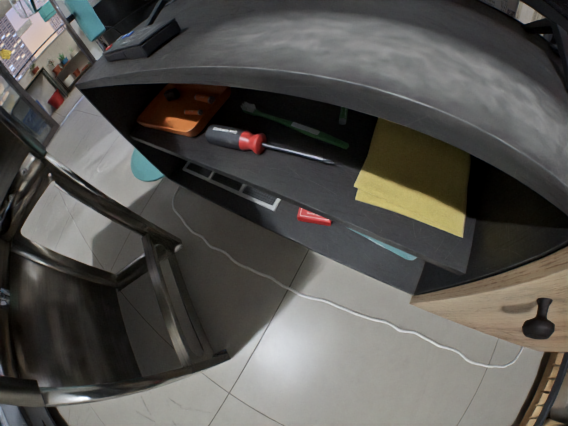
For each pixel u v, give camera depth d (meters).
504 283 0.123
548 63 0.078
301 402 0.418
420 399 0.361
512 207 0.143
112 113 0.358
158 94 0.417
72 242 0.767
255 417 0.413
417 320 0.447
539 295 0.093
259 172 0.302
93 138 1.095
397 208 0.242
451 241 0.219
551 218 0.082
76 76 2.240
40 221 0.945
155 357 0.511
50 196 1.011
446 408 0.327
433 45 0.090
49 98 2.004
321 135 0.301
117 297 0.608
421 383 0.379
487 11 0.124
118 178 0.841
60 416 0.383
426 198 0.237
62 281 0.394
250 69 0.100
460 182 0.237
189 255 0.623
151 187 0.765
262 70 0.097
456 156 0.242
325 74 0.088
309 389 0.430
